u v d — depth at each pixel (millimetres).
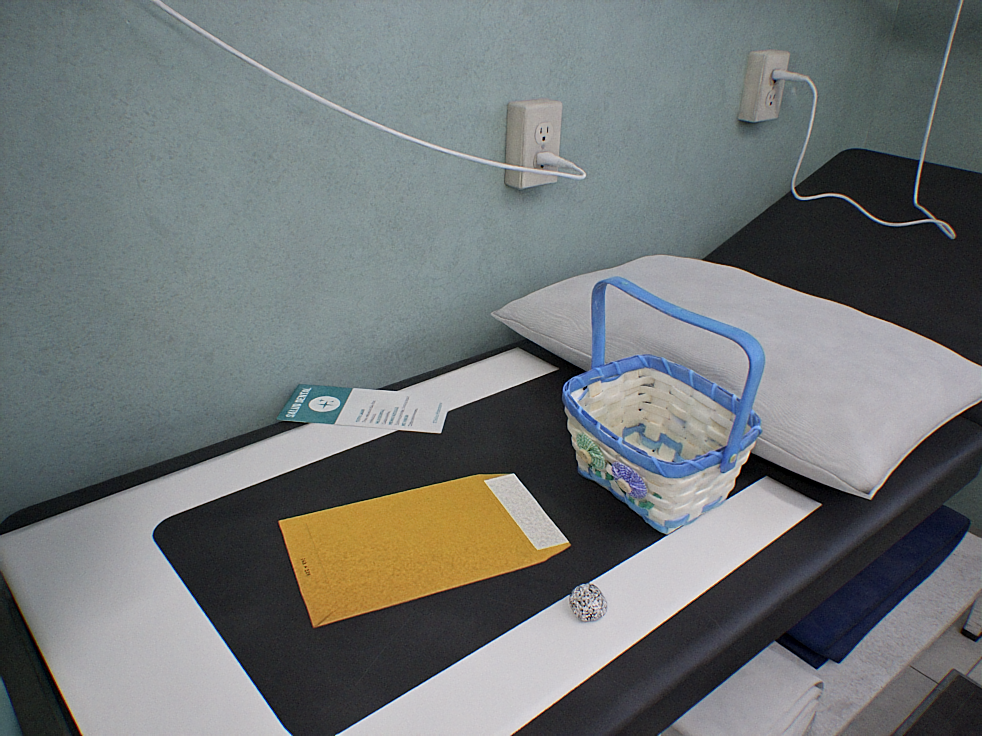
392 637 716
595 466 877
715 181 1556
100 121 835
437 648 707
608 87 1279
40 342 880
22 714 1039
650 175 1426
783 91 1586
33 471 928
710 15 1367
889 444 880
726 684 1197
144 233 907
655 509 832
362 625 728
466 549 821
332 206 1046
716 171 1546
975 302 1256
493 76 1130
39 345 880
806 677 1207
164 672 676
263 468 937
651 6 1272
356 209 1071
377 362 1192
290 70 943
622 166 1370
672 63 1352
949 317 1244
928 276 1325
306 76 958
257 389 1078
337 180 1037
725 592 785
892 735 1098
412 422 1033
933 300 1280
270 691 662
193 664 684
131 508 865
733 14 1403
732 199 1616
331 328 1117
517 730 640
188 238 941
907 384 947
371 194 1077
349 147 1030
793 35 1536
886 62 1786
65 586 760
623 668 698
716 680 755
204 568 786
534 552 819
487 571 793
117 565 787
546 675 685
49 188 829
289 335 1078
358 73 999
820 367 947
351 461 954
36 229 835
